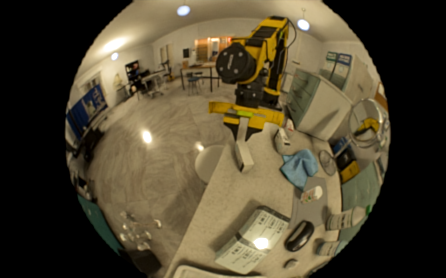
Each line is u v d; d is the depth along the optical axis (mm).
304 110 293
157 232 387
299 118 330
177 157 1060
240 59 104
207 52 3188
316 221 100
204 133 1370
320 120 278
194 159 1065
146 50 2770
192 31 2403
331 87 169
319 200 146
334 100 189
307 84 265
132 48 1738
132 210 440
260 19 1490
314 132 328
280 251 70
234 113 221
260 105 456
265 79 1742
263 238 89
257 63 125
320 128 300
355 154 567
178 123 1506
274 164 252
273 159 264
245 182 216
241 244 84
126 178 689
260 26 124
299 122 336
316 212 122
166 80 4221
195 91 2555
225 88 2768
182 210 644
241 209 168
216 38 2598
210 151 640
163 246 281
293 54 2160
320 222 90
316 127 308
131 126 1410
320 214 111
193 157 1083
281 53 235
